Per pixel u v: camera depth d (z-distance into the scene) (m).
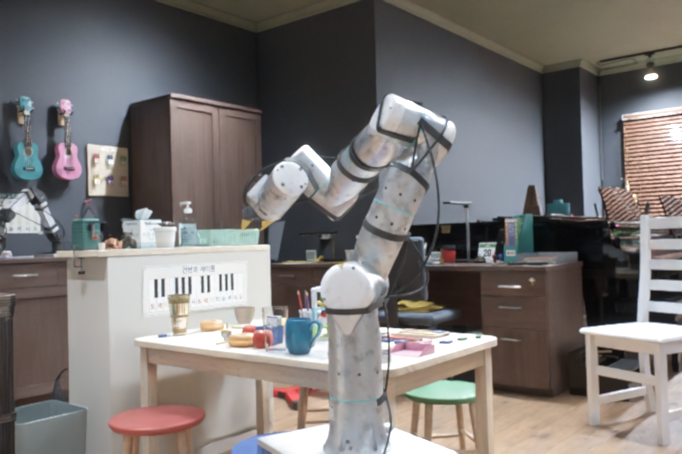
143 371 2.510
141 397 2.518
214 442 2.880
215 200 4.822
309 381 1.996
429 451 1.480
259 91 5.859
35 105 4.298
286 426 3.285
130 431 2.119
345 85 5.254
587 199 7.441
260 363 2.126
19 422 2.496
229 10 5.498
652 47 6.955
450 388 2.561
